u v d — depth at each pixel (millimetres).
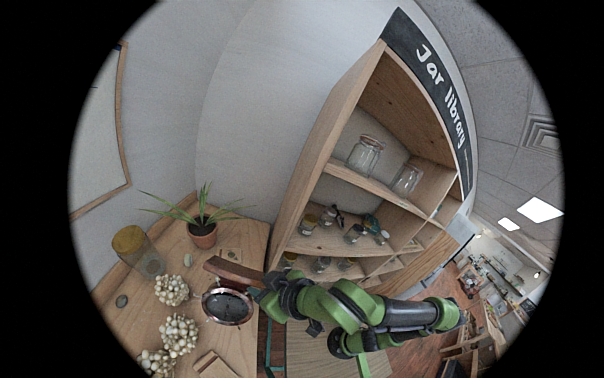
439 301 81
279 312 112
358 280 728
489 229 1792
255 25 187
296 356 188
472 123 591
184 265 249
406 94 215
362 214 843
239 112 417
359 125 527
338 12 187
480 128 553
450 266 3097
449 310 61
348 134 545
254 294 153
